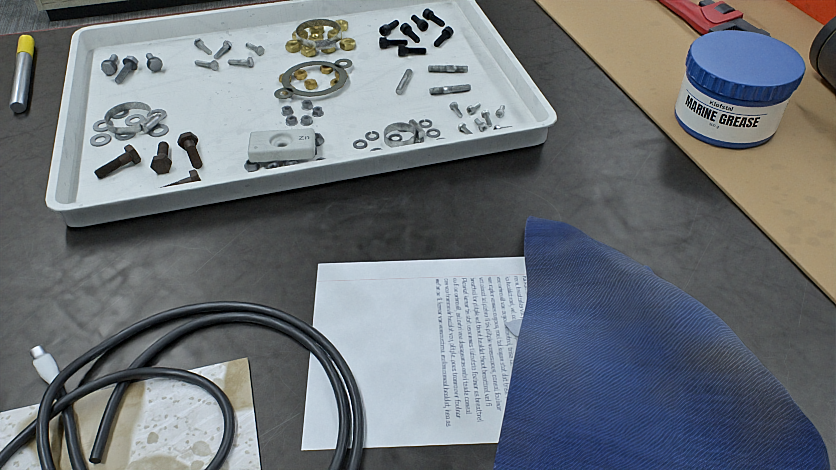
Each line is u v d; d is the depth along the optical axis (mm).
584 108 738
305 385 495
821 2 842
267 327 533
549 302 541
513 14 889
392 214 622
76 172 663
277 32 853
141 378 501
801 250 580
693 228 606
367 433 467
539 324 522
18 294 559
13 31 2506
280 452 458
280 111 732
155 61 780
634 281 501
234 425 464
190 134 676
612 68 787
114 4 2573
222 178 614
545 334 514
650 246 591
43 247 597
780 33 838
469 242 596
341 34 834
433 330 529
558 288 544
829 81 731
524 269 573
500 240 597
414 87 763
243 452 456
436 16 862
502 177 658
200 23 839
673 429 459
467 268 574
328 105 739
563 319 526
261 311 537
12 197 644
